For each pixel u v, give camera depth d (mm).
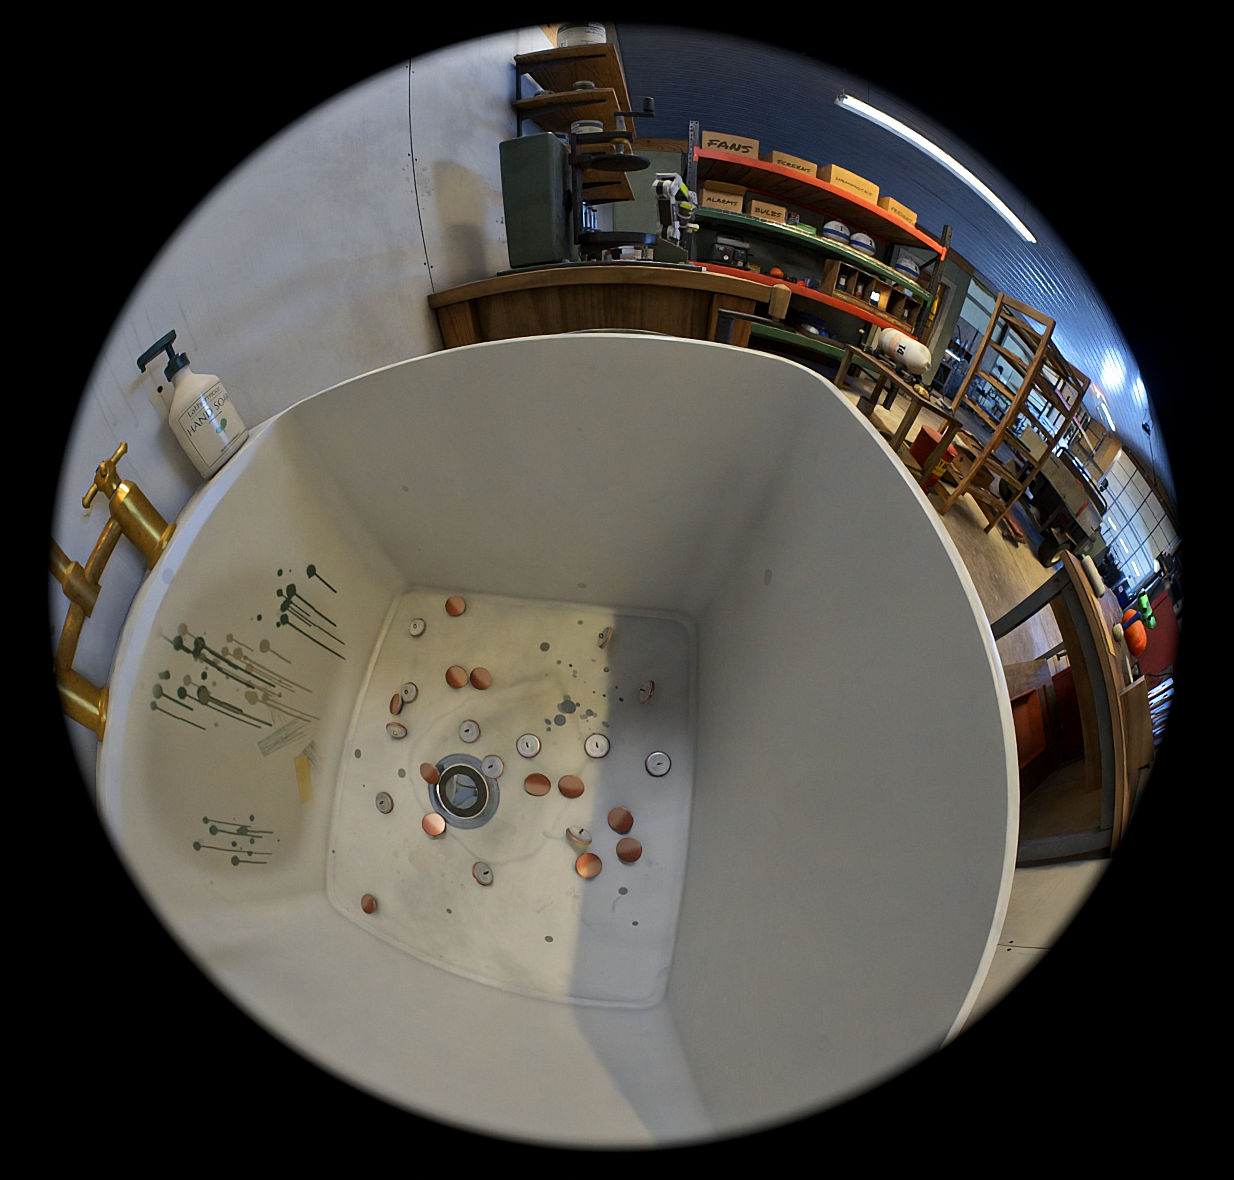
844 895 63
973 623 53
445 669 356
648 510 270
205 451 104
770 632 195
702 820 236
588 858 240
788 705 156
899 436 1089
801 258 1887
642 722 329
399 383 177
